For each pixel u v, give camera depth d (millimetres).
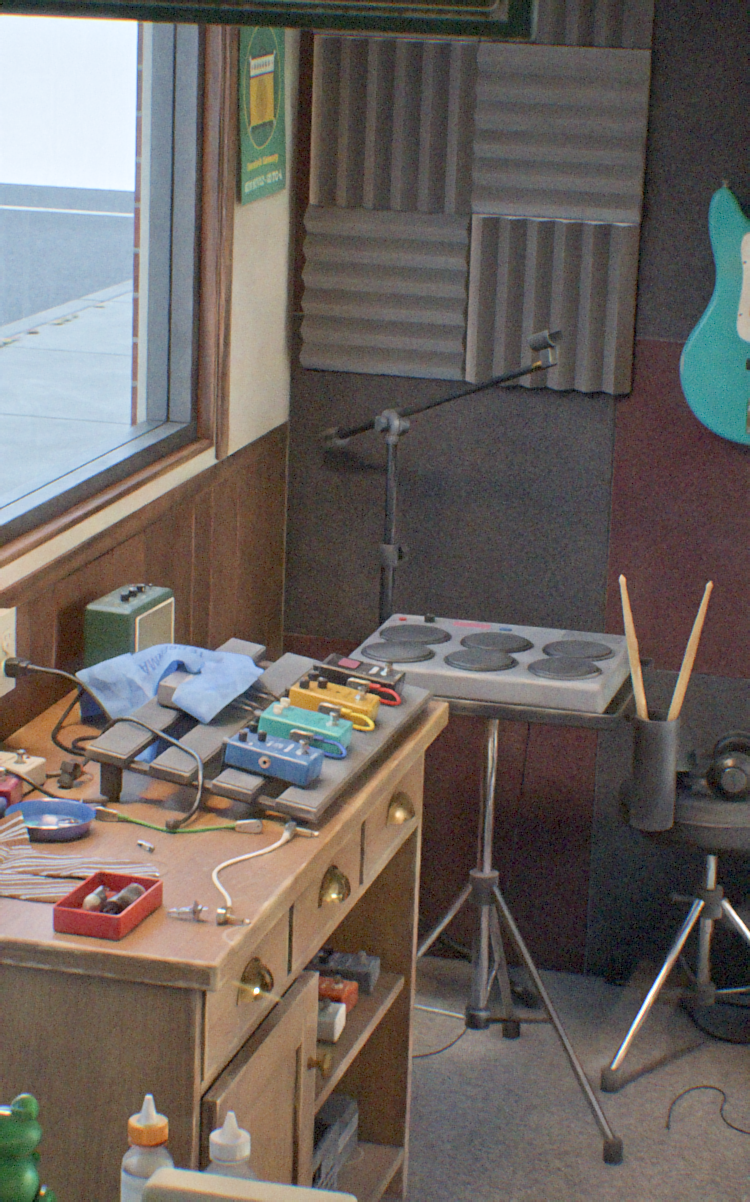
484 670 4534
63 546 4257
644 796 4541
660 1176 4620
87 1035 3351
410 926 4399
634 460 5221
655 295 5146
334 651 5449
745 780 4881
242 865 3598
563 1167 4641
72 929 3344
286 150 5199
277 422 5306
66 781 3869
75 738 4081
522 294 5192
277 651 5451
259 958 3526
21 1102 2060
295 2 1668
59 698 4300
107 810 3745
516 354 5212
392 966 4421
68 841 3665
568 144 5091
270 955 3583
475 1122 4799
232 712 4035
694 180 5084
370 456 5347
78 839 3674
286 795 3758
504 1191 4548
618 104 5069
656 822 4548
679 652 5277
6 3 1713
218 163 4819
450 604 5370
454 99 5131
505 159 5147
